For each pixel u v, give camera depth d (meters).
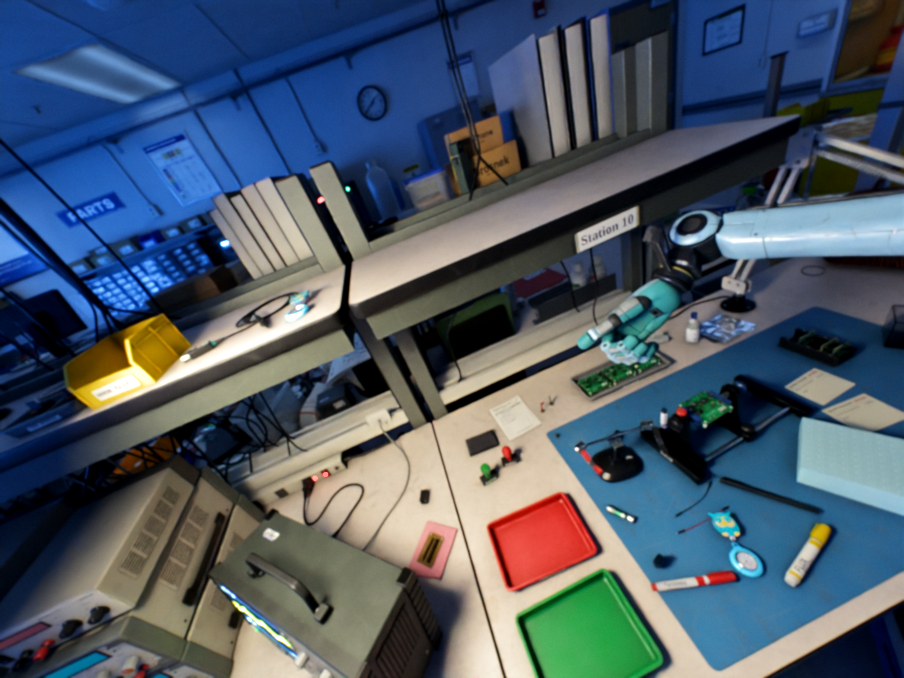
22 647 0.521
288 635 0.500
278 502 1.012
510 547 0.694
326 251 0.770
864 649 0.922
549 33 0.851
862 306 0.912
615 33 3.733
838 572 0.514
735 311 1.044
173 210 3.413
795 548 0.552
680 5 3.789
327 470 1.014
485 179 1.015
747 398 0.797
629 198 0.574
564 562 0.641
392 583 0.527
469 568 0.689
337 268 0.780
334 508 0.926
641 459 0.759
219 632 0.687
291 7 2.435
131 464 1.197
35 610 0.514
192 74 2.861
